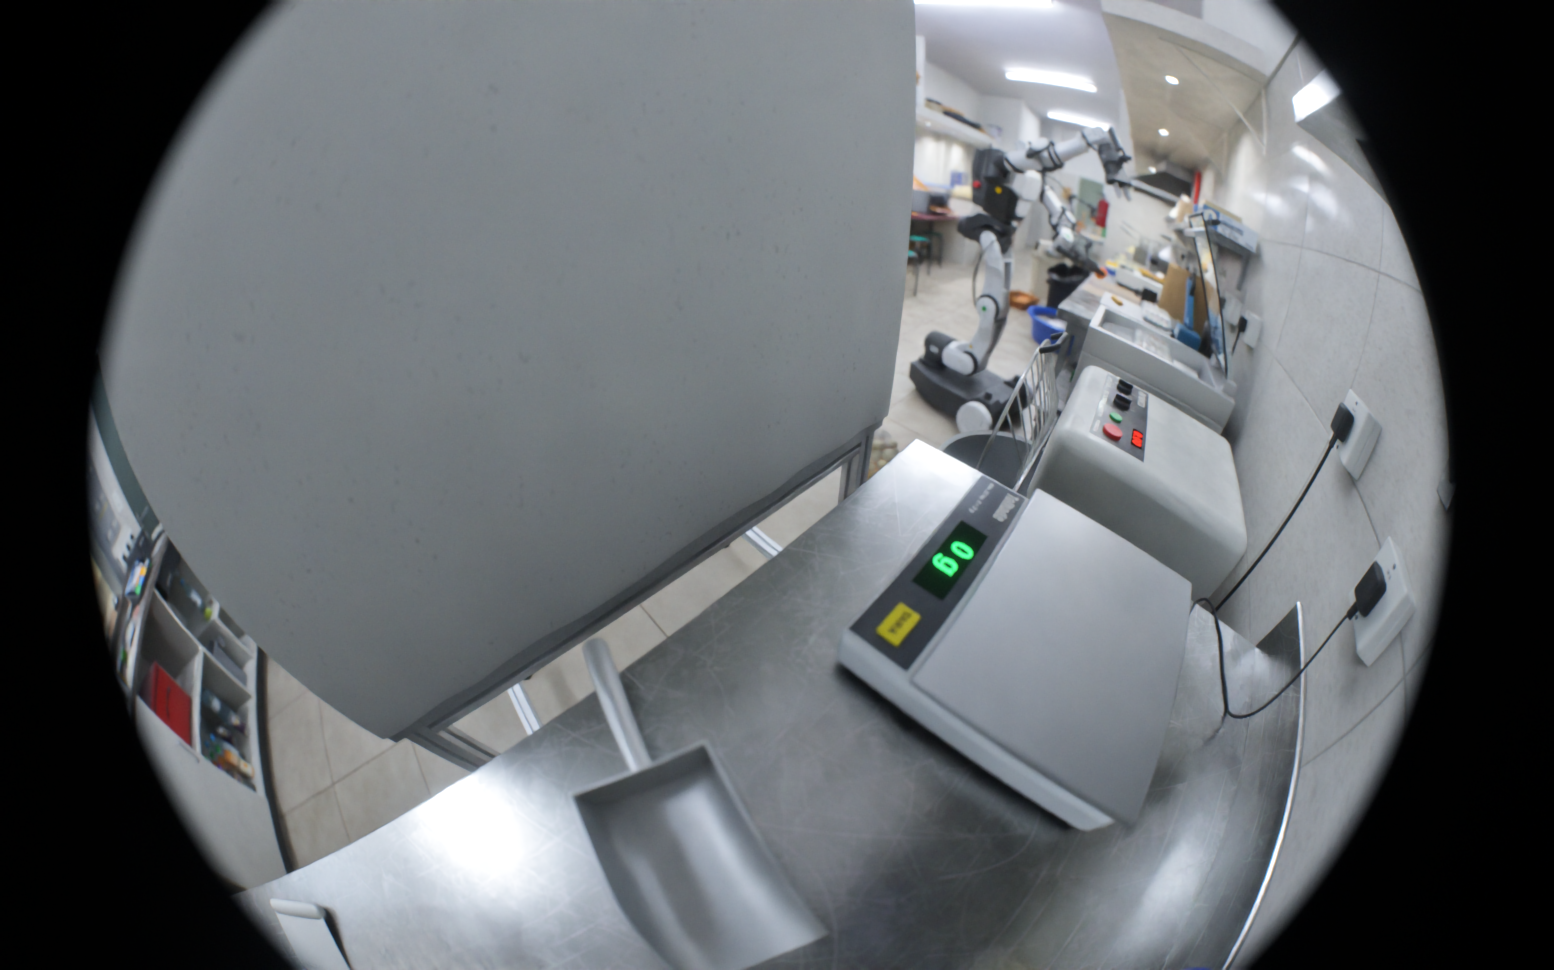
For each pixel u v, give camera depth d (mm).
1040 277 3899
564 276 283
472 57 136
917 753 293
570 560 414
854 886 211
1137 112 1127
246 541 143
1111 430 504
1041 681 257
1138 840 174
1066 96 3464
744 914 195
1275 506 354
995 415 1986
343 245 149
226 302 84
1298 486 289
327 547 212
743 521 635
